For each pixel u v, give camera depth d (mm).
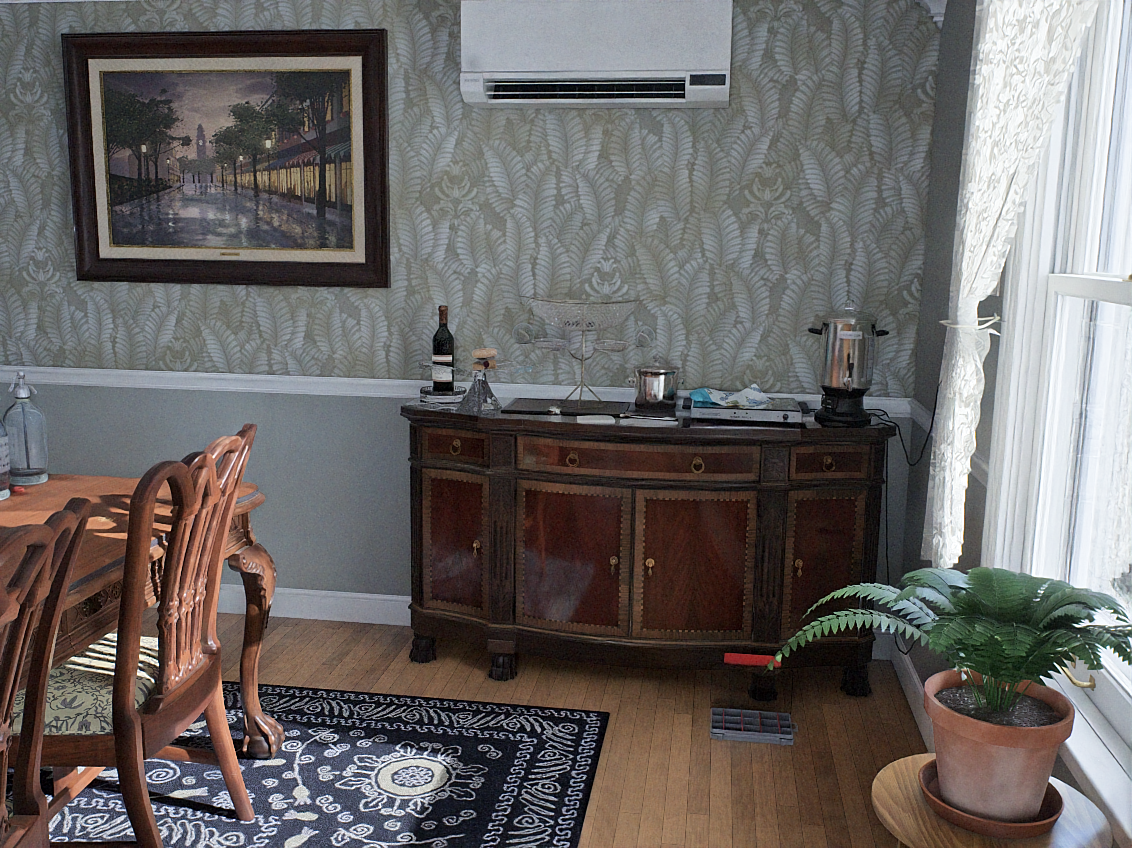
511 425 3237
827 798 2726
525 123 3525
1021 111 1899
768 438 3123
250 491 2696
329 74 3581
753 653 3269
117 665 2090
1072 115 2161
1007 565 2349
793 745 3009
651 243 3529
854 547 3264
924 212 3383
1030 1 1877
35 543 1563
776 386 3547
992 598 1303
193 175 3713
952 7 3129
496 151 3555
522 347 3656
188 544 2245
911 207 3386
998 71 2084
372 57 3522
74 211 3768
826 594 3286
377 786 2741
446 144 3576
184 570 2256
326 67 3573
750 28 3368
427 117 3571
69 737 2116
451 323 3679
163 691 2227
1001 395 2349
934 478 3114
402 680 3408
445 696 3294
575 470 3229
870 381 3283
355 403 3782
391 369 3741
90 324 3886
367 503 3840
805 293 3481
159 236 3771
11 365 3962
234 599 3972
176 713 2258
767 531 3204
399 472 3802
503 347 3666
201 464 2115
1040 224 2219
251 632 2806
